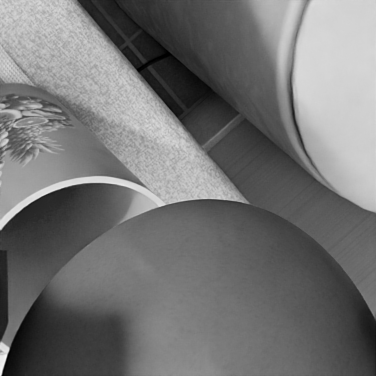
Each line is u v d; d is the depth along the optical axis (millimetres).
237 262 103
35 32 444
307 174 1270
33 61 450
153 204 374
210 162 515
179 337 97
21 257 432
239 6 892
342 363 101
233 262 103
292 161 1306
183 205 116
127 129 483
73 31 451
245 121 1431
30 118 400
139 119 483
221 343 97
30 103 419
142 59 1445
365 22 803
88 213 444
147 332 98
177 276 102
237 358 96
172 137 495
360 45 811
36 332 108
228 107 1455
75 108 468
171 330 98
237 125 1434
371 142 859
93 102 470
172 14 1062
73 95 464
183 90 1491
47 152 364
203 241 105
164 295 100
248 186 1326
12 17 437
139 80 478
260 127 964
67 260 430
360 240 1137
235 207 115
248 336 97
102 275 106
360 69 820
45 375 103
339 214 1186
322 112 832
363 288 1085
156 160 497
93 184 447
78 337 102
